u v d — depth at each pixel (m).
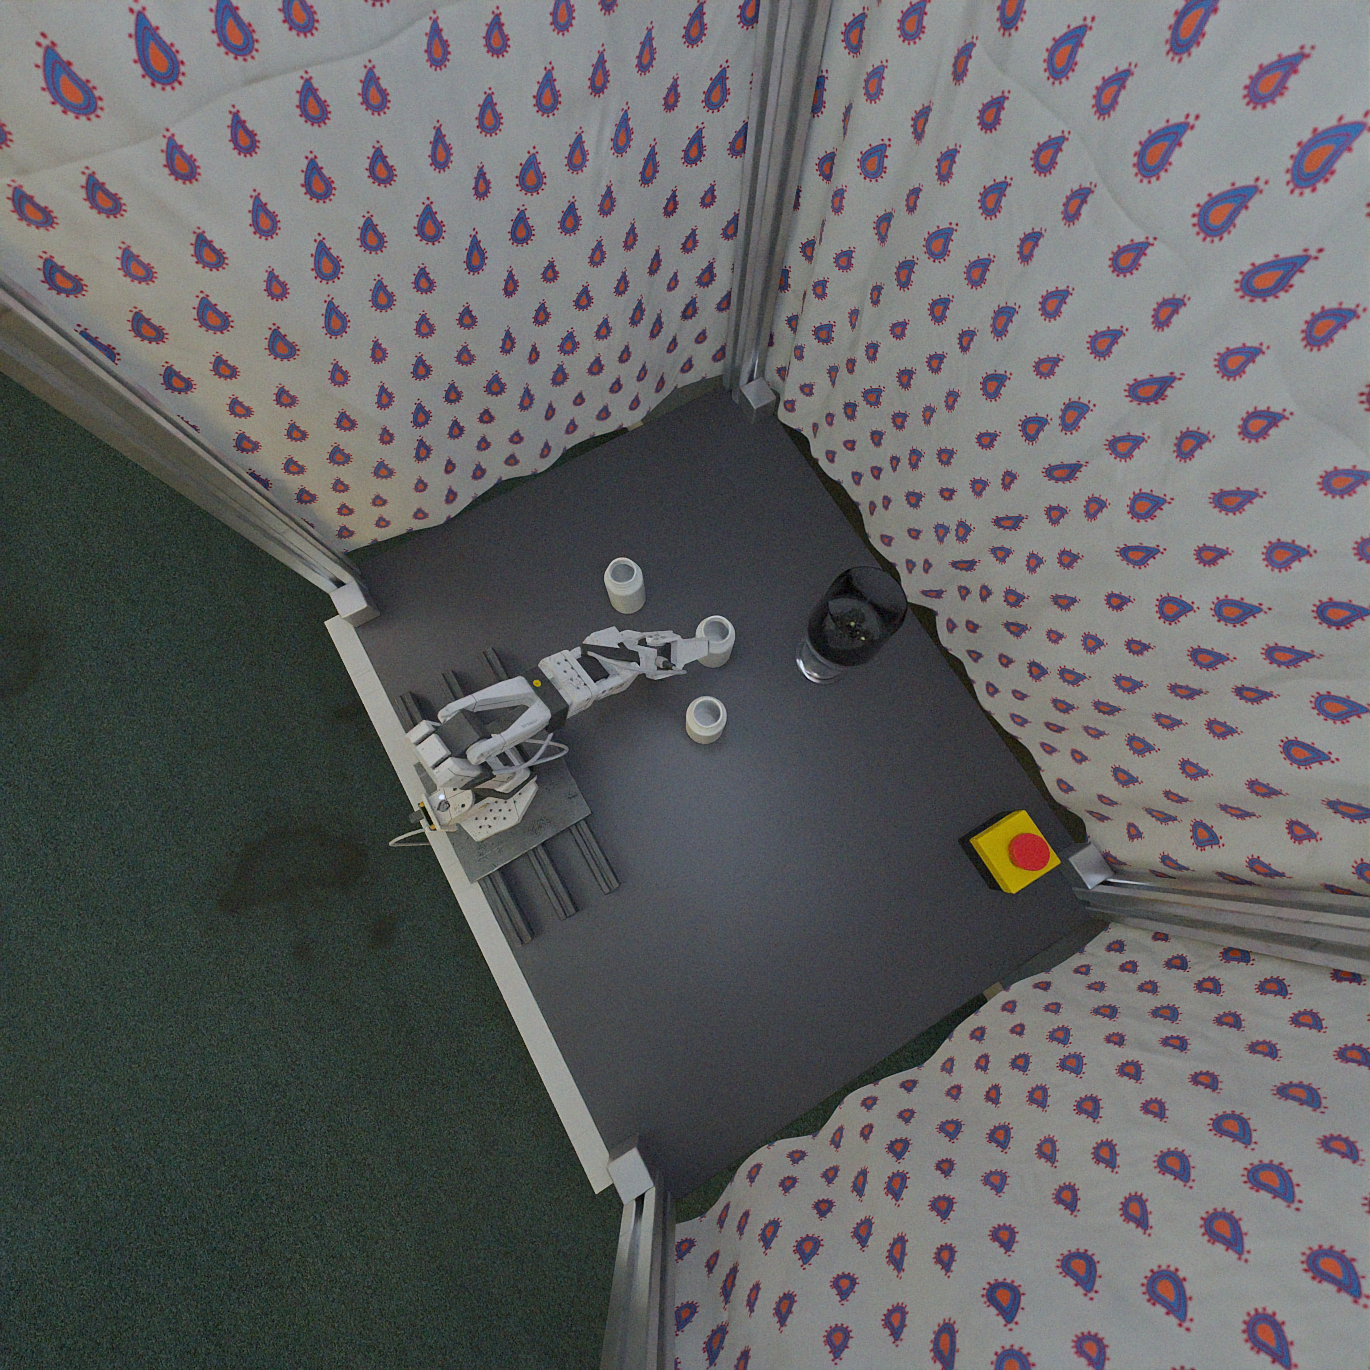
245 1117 1.476
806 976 0.721
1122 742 0.631
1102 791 0.683
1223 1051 0.480
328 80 0.411
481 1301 1.399
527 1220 1.435
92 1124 1.470
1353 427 0.344
